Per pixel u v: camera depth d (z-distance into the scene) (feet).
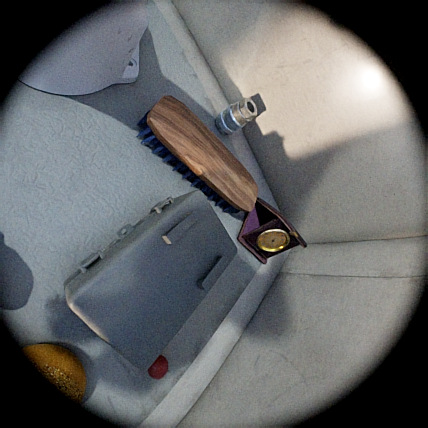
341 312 0.814
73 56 0.508
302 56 0.841
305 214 1.275
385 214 0.963
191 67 1.031
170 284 0.522
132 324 0.447
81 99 0.657
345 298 0.862
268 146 1.193
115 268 0.443
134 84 0.800
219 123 1.057
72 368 0.465
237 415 0.644
